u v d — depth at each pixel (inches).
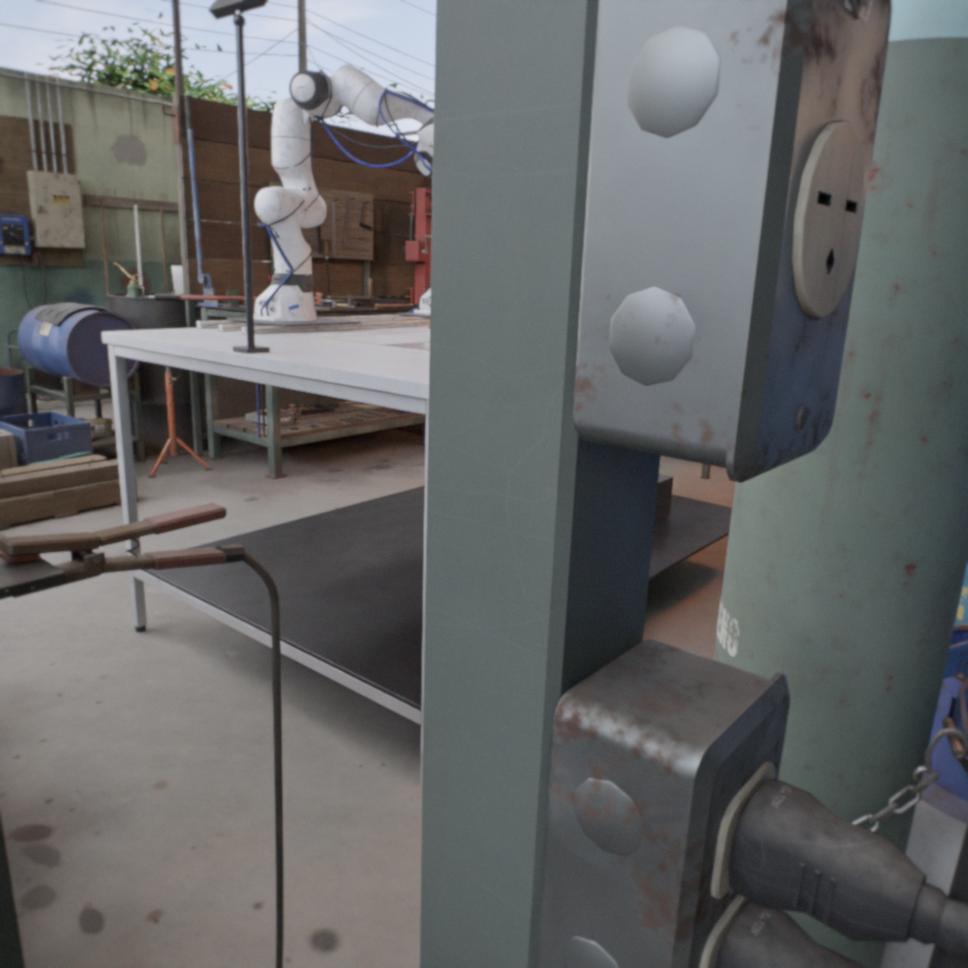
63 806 64.04
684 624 102.06
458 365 8.23
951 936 6.80
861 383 27.13
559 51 6.83
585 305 7.03
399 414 189.77
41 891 55.34
